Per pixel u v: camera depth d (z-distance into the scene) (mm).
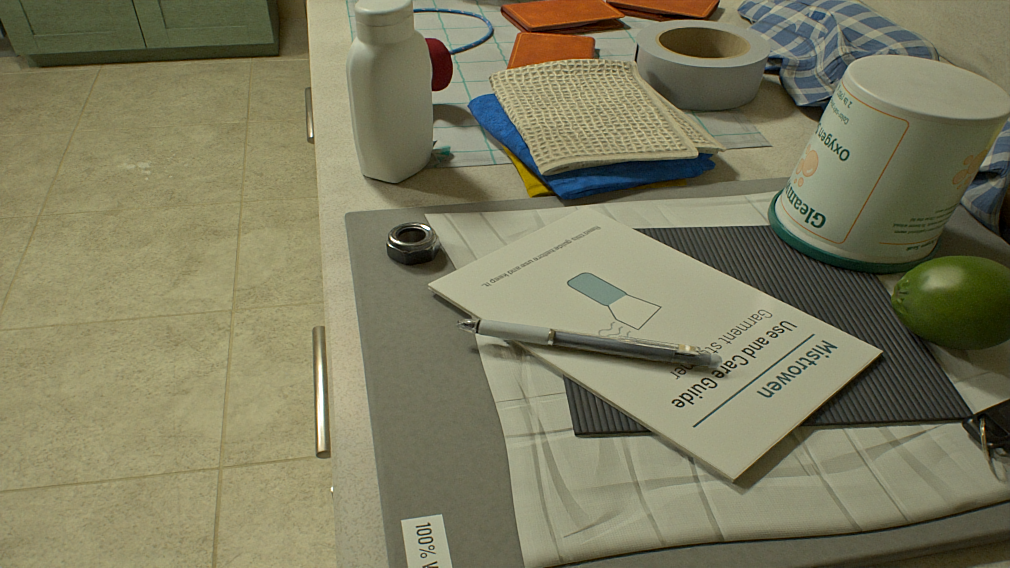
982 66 807
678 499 396
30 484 1400
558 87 696
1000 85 788
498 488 399
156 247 1937
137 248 1932
